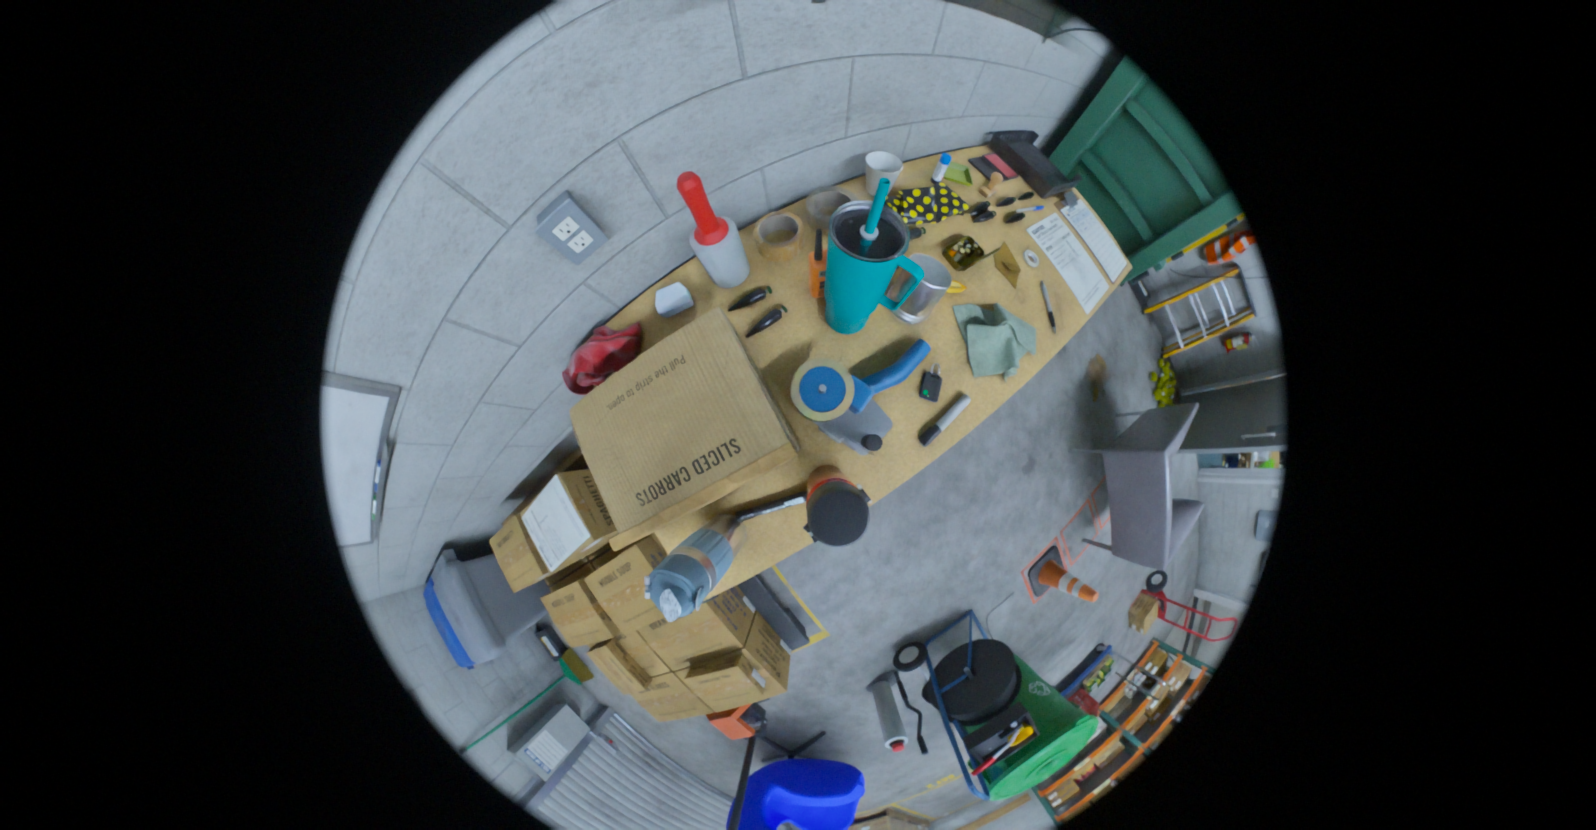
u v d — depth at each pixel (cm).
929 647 130.2
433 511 46.1
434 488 42.3
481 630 52.8
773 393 52.9
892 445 51.7
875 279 32.2
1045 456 137.7
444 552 57.5
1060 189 53.4
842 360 53.1
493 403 47.1
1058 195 56.5
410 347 18.8
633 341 49.9
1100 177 52.0
